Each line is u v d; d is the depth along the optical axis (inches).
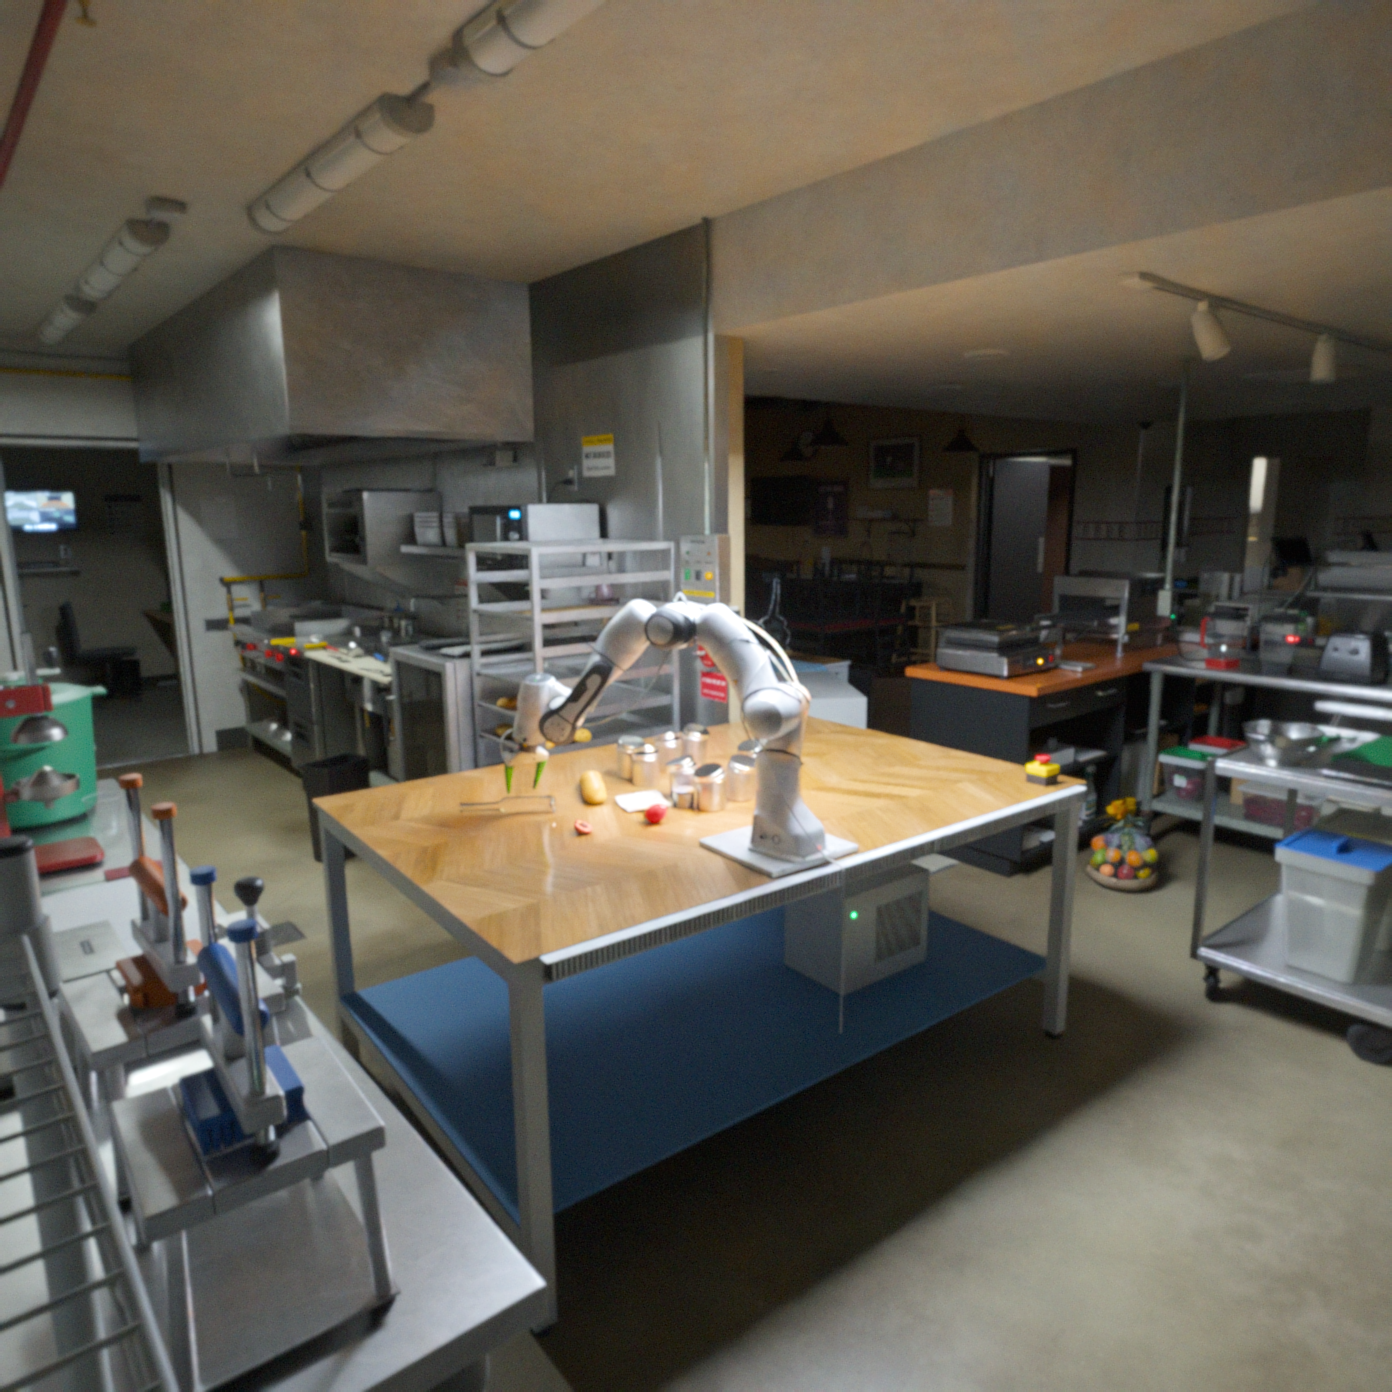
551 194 127.52
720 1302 81.14
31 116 100.61
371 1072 114.71
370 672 179.25
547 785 115.62
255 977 33.52
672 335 148.95
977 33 84.85
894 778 117.06
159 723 303.37
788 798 90.60
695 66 90.69
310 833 199.27
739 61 89.75
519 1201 76.71
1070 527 342.03
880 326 137.63
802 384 203.83
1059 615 197.36
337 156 107.62
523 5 76.03
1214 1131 102.44
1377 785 110.27
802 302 127.74
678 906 80.41
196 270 166.12
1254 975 121.91
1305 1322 78.59
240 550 264.90
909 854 94.73
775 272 130.77
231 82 93.08
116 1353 35.51
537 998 72.82
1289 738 117.69
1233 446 384.92
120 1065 42.55
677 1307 80.68
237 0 78.09
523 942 74.07
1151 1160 98.05
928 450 383.48
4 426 228.23
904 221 113.92
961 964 120.18
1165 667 178.23
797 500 434.90
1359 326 141.56
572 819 102.99
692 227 142.36
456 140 108.39
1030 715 164.41
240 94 95.79
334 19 81.28
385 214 135.49
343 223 139.57
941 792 111.23
